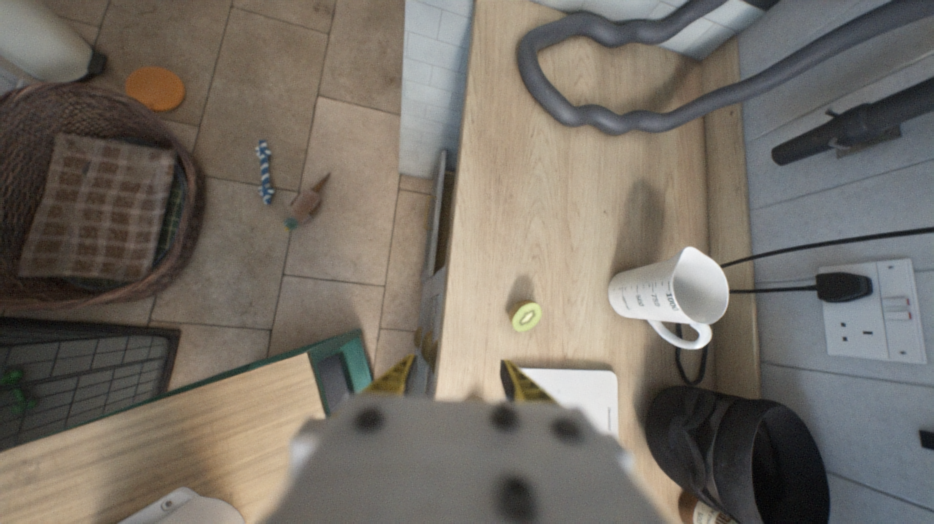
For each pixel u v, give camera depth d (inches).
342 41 57.24
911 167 15.58
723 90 20.71
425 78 32.96
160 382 41.79
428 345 30.61
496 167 21.17
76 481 15.68
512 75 22.56
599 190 22.97
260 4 54.55
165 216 43.80
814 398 17.99
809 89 20.08
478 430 2.42
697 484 16.57
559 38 23.00
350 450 2.12
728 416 16.02
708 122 26.22
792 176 20.38
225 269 47.43
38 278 40.12
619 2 23.54
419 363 42.10
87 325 42.49
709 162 25.67
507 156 21.50
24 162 39.52
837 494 16.62
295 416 18.39
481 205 20.49
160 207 42.48
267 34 54.09
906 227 15.49
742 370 21.35
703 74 27.27
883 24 14.90
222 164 49.42
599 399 19.77
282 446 18.02
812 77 20.01
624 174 23.75
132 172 43.25
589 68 24.41
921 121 15.45
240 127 50.86
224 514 16.46
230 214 48.68
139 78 47.56
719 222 24.22
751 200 22.63
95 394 39.71
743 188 22.82
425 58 30.40
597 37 24.19
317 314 49.63
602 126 22.83
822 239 18.53
